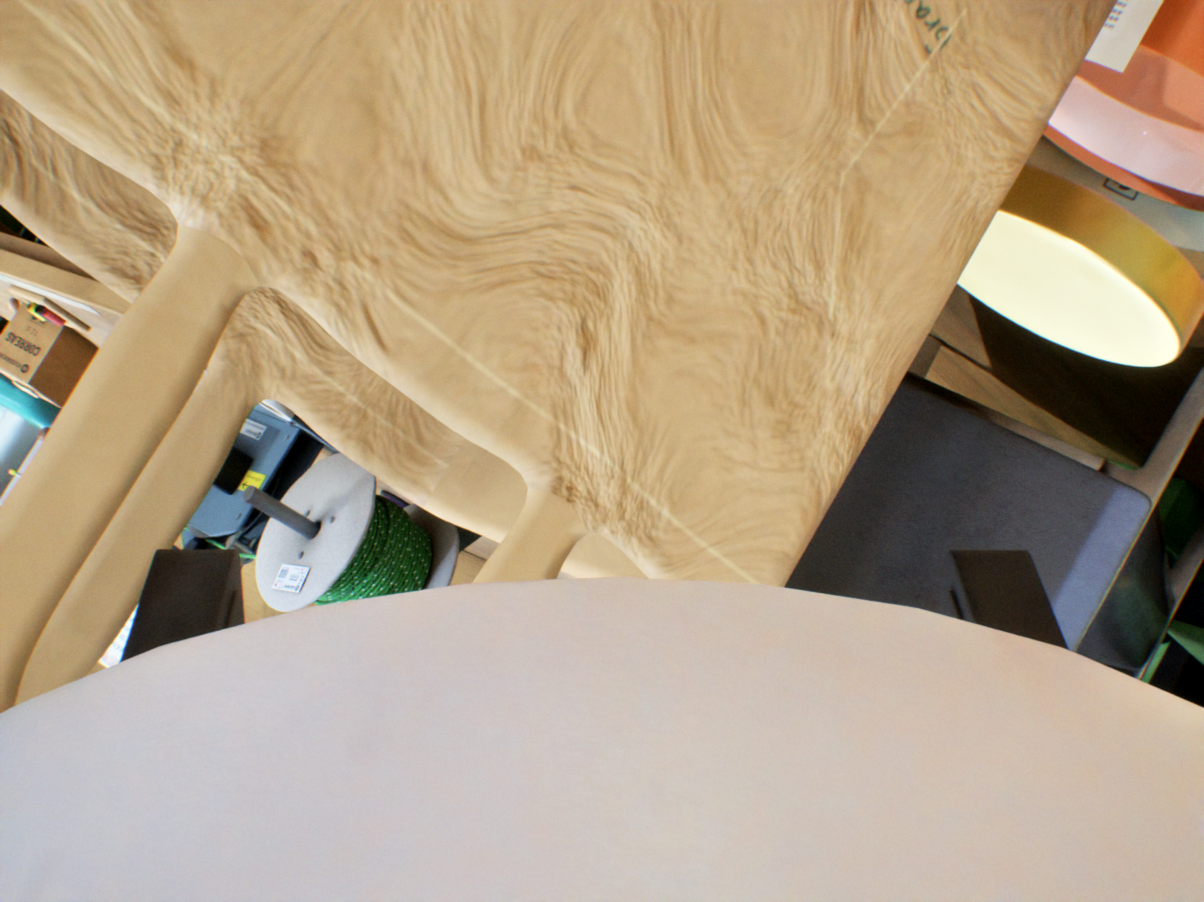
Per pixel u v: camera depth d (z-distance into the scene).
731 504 0.406
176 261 0.322
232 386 0.467
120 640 3.939
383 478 0.498
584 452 0.380
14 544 0.316
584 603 0.076
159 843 0.065
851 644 0.075
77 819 0.068
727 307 0.393
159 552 0.109
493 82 0.350
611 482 0.386
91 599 0.457
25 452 6.678
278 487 2.977
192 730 0.071
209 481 0.469
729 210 0.388
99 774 0.070
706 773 0.066
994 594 0.107
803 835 0.063
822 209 0.402
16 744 0.075
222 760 0.068
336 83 0.332
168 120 0.315
